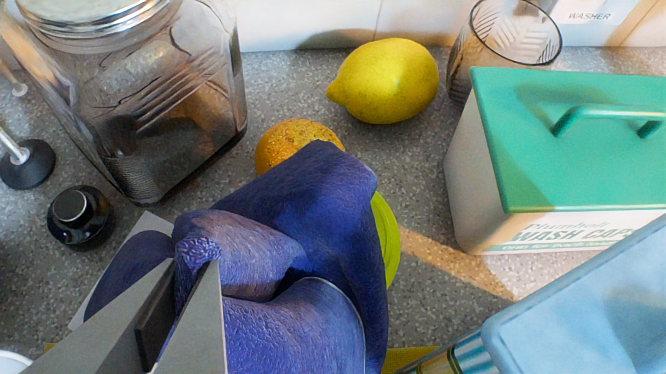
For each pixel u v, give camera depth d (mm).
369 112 391
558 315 172
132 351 104
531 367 162
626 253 187
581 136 304
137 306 110
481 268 375
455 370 212
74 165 393
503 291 368
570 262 382
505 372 165
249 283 181
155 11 246
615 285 178
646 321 169
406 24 450
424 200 400
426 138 429
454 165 377
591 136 304
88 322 102
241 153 409
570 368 161
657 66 500
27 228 364
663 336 161
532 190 282
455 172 375
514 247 357
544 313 172
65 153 397
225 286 163
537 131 302
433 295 363
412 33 462
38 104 419
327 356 185
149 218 375
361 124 431
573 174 289
